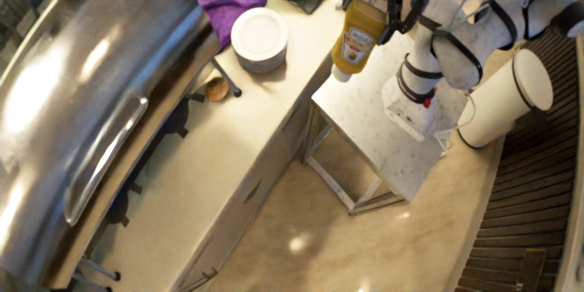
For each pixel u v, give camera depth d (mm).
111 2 354
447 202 1559
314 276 1419
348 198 1416
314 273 1424
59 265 356
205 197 707
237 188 731
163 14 409
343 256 1456
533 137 1217
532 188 1049
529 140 1254
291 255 1450
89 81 348
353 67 465
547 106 1023
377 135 815
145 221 677
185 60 477
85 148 362
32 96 294
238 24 777
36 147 299
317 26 879
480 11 501
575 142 825
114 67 372
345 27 415
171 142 747
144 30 393
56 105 317
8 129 272
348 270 1434
